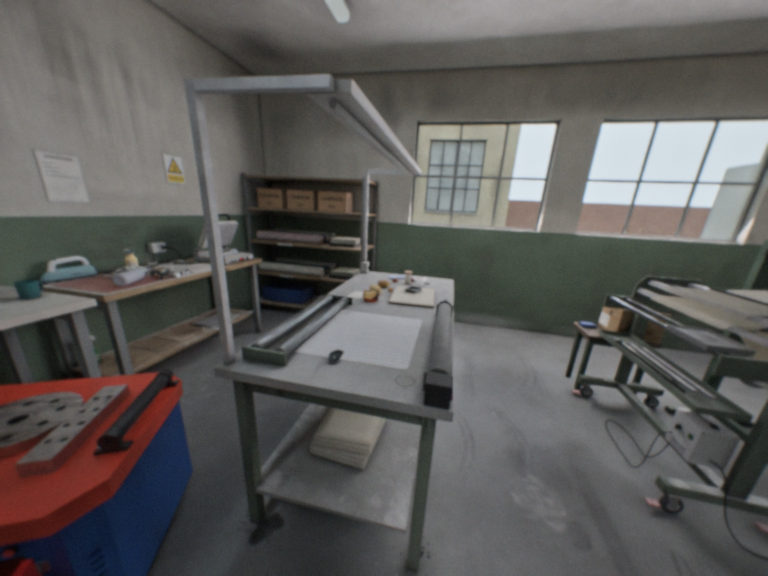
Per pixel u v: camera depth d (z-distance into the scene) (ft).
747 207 9.940
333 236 12.794
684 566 4.234
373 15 7.786
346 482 4.408
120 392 3.873
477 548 4.286
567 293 11.697
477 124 10.966
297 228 13.490
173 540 4.194
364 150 11.857
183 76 8.896
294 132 12.275
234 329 11.085
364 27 8.318
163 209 8.724
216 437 6.017
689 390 5.115
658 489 5.409
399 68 10.588
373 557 4.105
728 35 7.968
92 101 6.825
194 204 9.734
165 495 4.086
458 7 7.319
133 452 3.275
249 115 11.764
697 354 11.117
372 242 12.733
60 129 6.345
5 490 2.719
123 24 7.268
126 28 7.337
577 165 10.408
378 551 4.179
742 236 10.063
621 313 7.458
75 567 2.830
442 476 5.402
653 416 6.488
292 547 4.174
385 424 5.628
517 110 10.338
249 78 2.585
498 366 9.417
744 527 4.837
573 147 10.285
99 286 6.148
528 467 5.702
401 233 12.485
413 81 10.789
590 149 10.195
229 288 11.732
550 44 8.681
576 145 10.250
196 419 6.479
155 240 8.593
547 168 10.869
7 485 2.765
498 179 11.328
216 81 2.657
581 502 5.069
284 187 13.063
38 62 5.935
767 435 4.277
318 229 13.274
